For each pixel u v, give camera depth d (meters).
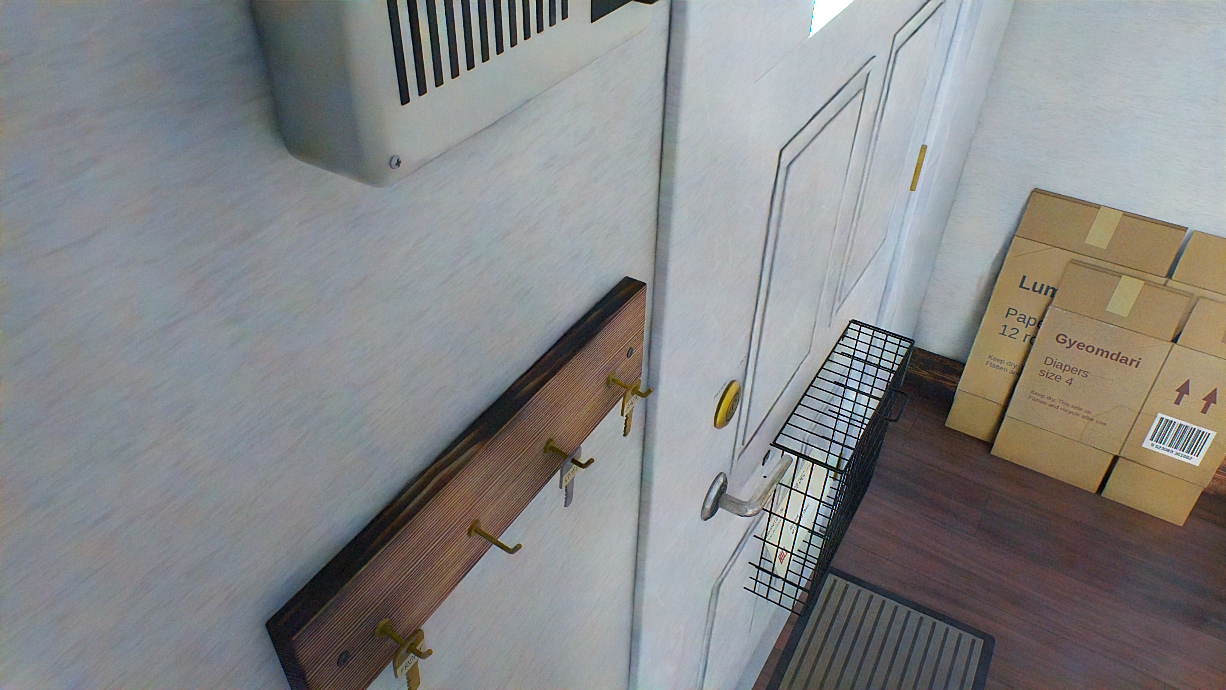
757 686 1.950
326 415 0.406
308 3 0.277
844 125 1.030
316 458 0.410
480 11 0.319
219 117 0.302
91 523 0.314
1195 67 1.904
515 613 0.687
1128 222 2.134
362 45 0.279
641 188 0.618
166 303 0.309
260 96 0.313
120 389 0.305
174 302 0.312
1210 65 1.887
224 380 0.345
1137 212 2.123
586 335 0.589
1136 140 2.040
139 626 0.351
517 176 0.475
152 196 0.290
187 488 0.347
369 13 0.275
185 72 0.285
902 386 2.724
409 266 0.421
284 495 0.400
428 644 0.576
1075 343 2.289
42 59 0.246
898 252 1.739
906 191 1.619
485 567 0.610
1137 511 2.355
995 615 2.100
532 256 0.519
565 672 0.847
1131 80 1.980
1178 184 2.044
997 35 1.964
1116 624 2.087
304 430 0.396
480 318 0.493
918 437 2.554
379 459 0.455
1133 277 2.173
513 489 0.561
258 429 0.371
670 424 0.811
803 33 0.805
